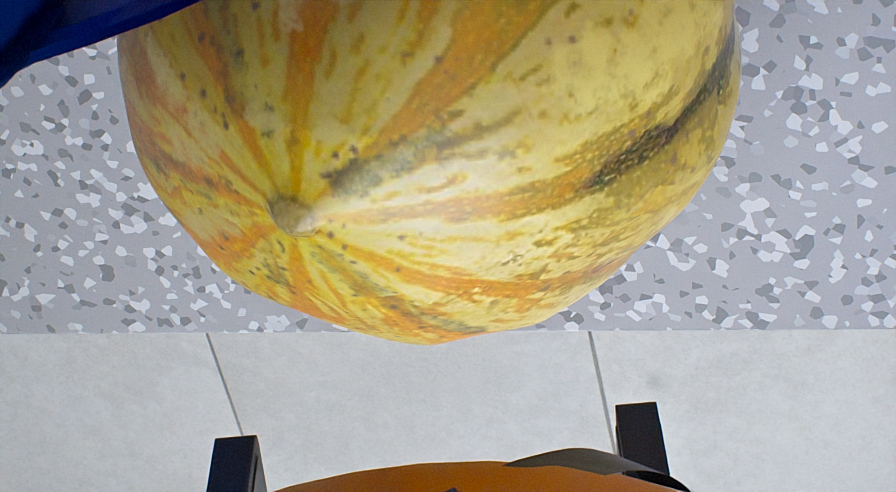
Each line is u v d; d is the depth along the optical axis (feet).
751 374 5.144
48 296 1.336
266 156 0.862
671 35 0.868
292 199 0.861
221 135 0.877
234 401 5.666
